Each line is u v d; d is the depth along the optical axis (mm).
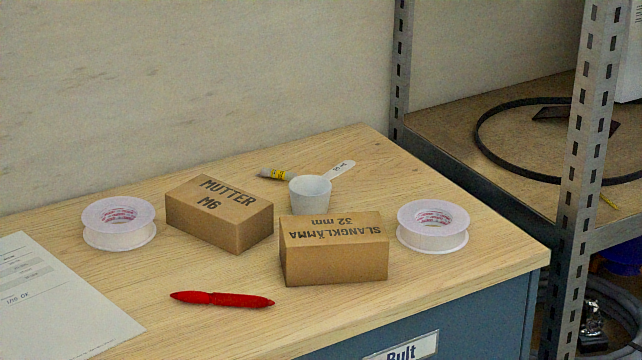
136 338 1347
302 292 1434
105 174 1651
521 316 1575
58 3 1501
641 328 1965
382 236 1439
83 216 1533
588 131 1494
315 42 1752
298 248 1417
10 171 1567
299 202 1568
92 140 1616
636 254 2131
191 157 1719
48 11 1499
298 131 1808
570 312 1641
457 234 1519
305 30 1732
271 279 1459
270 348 1334
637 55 1902
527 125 1874
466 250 1526
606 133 1514
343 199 1639
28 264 1477
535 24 1989
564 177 1557
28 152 1570
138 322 1374
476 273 1478
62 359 1307
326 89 1802
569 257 1590
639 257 2134
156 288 1437
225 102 1710
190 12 1613
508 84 2016
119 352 1323
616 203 1655
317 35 1748
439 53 1898
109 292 1428
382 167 1725
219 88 1693
